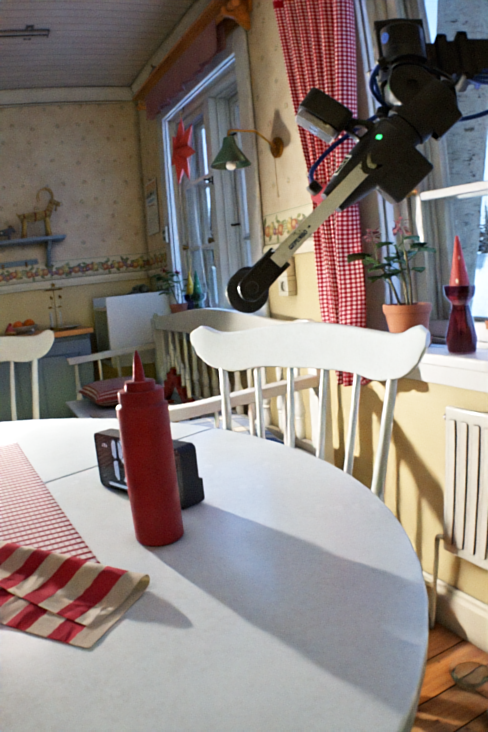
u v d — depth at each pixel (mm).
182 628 432
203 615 451
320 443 1177
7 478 839
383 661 367
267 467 827
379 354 1047
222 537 603
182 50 2442
